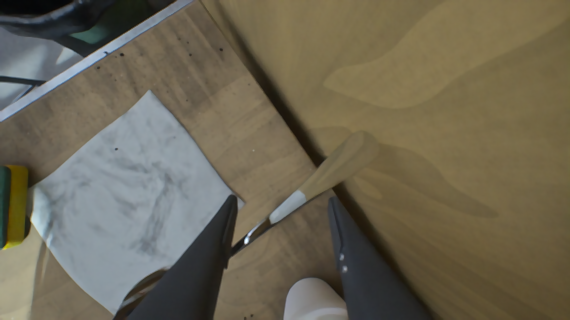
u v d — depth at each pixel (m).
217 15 0.464
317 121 0.318
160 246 0.351
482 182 0.128
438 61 0.107
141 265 0.349
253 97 0.366
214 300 0.113
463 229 0.171
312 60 0.218
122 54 0.354
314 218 0.367
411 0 0.100
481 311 0.231
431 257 0.259
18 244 0.331
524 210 0.115
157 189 0.353
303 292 0.309
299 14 0.188
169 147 0.354
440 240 0.214
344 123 0.242
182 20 0.362
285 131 0.367
